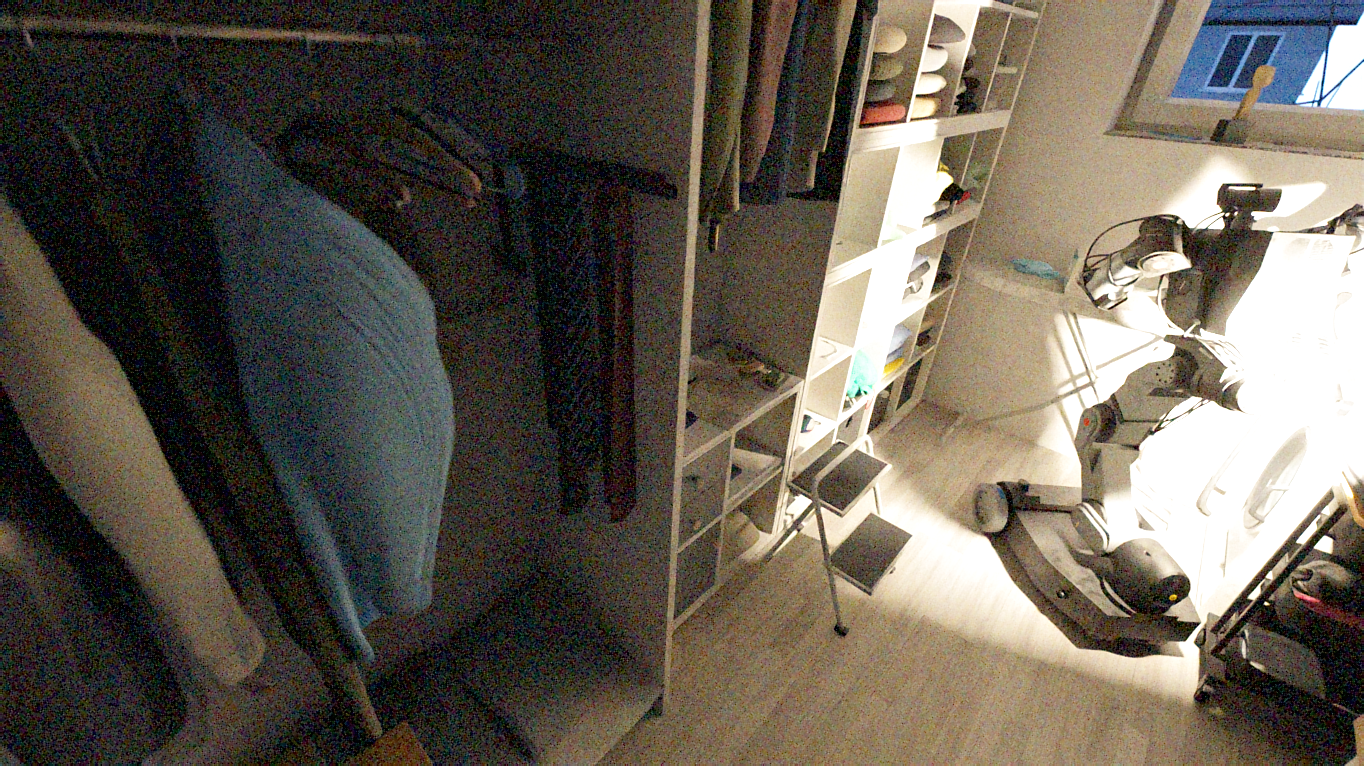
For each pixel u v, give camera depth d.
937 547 2.234
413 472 0.682
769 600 1.988
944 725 1.635
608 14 0.850
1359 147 1.989
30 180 0.739
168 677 0.743
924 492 2.517
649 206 0.934
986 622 1.942
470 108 1.119
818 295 1.730
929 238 2.245
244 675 0.682
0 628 0.479
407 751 0.747
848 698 1.694
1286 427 2.130
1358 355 1.853
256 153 0.518
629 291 0.951
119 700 0.608
